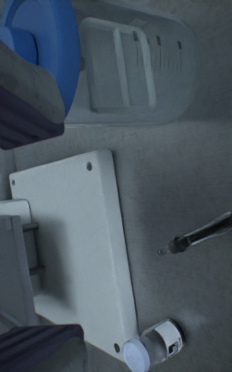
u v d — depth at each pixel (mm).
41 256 464
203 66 243
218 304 262
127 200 333
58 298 439
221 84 234
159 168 292
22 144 71
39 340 52
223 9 225
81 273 382
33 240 467
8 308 351
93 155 330
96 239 347
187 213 274
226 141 237
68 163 371
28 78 59
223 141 239
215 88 238
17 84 55
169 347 282
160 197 296
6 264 336
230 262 248
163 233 300
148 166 303
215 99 239
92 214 347
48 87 64
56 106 65
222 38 228
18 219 313
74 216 377
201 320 278
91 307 375
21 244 313
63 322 437
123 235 342
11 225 310
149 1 275
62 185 389
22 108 57
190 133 261
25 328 63
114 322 342
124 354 286
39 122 63
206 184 256
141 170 311
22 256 313
